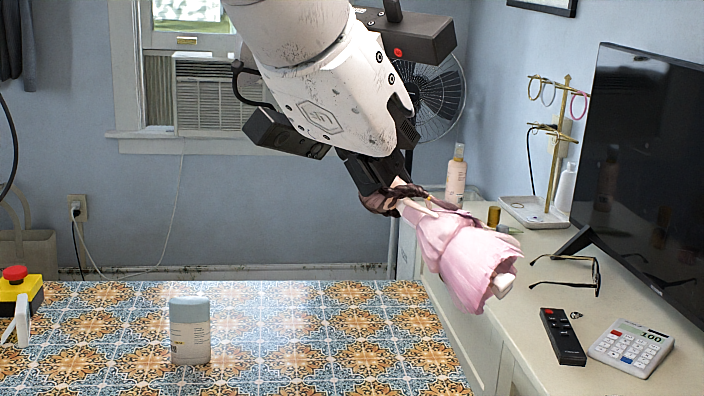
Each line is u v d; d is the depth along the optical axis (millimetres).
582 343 1161
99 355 1110
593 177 1463
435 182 2992
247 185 2863
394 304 1334
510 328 1196
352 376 1094
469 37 2769
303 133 548
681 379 1073
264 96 2646
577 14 1867
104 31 2569
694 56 1380
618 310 1283
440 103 2522
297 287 1379
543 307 1278
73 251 2844
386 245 3060
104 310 1249
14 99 2602
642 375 1062
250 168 2840
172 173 2796
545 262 1477
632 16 1601
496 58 2470
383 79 469
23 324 1104
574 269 1450
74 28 2549
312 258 3026
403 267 2451
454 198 1727
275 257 2996
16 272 1203
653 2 1519
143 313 1246
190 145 2752
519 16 2263
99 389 1025
